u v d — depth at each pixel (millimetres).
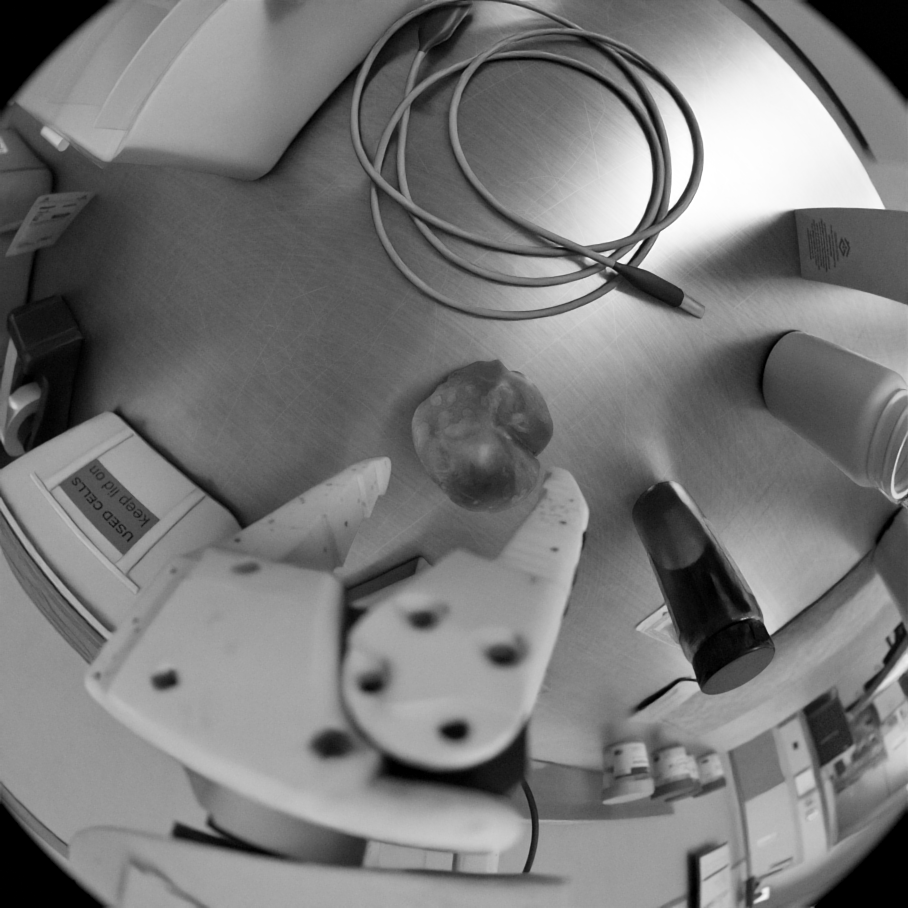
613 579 198
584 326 138
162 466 184
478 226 125
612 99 90
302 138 109
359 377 158
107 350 162
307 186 120
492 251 129
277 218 127
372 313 145
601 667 243
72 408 188
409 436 169
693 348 135
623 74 82
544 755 351
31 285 137
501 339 145
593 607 210
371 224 127
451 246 129
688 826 403
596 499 174
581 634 224
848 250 70
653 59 74
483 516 185
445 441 122
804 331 119
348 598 213
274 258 136
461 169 112
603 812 328
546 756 353
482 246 128
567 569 64
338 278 139
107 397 179
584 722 295
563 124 100
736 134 84
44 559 90
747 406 142
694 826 407
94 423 160
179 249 133
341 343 152
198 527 177
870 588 190
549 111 98
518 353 147
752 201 98
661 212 109
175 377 167
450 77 93
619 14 62
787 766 1810
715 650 88
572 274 127
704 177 99
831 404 87
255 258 136
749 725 332
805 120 63
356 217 126
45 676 125
